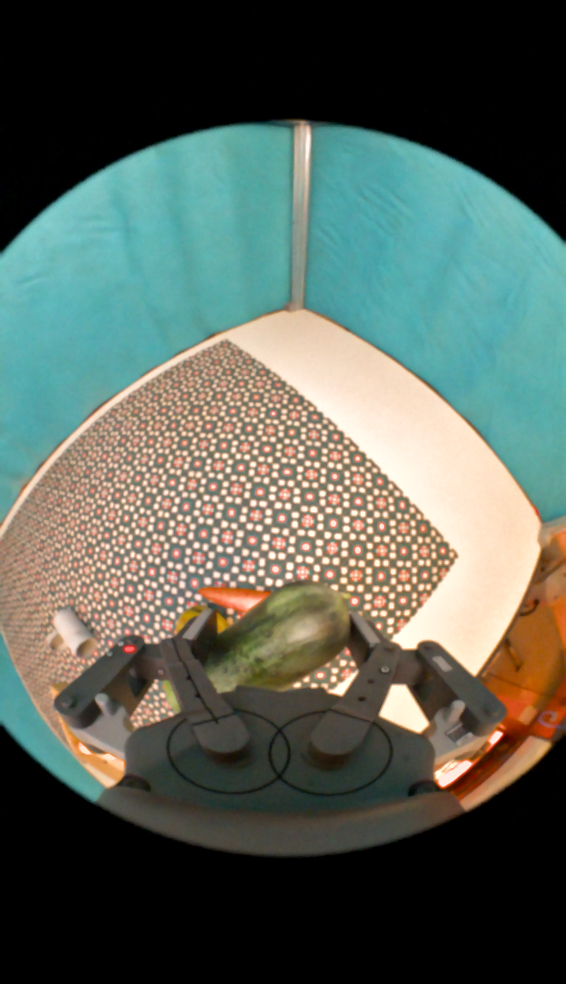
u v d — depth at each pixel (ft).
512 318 0.740
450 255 0.746
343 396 1.800
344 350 2.065
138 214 0.485
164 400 1.803
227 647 0.326
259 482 1.503
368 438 1.643
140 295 1.230
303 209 1.043
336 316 2.242
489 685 2.448
